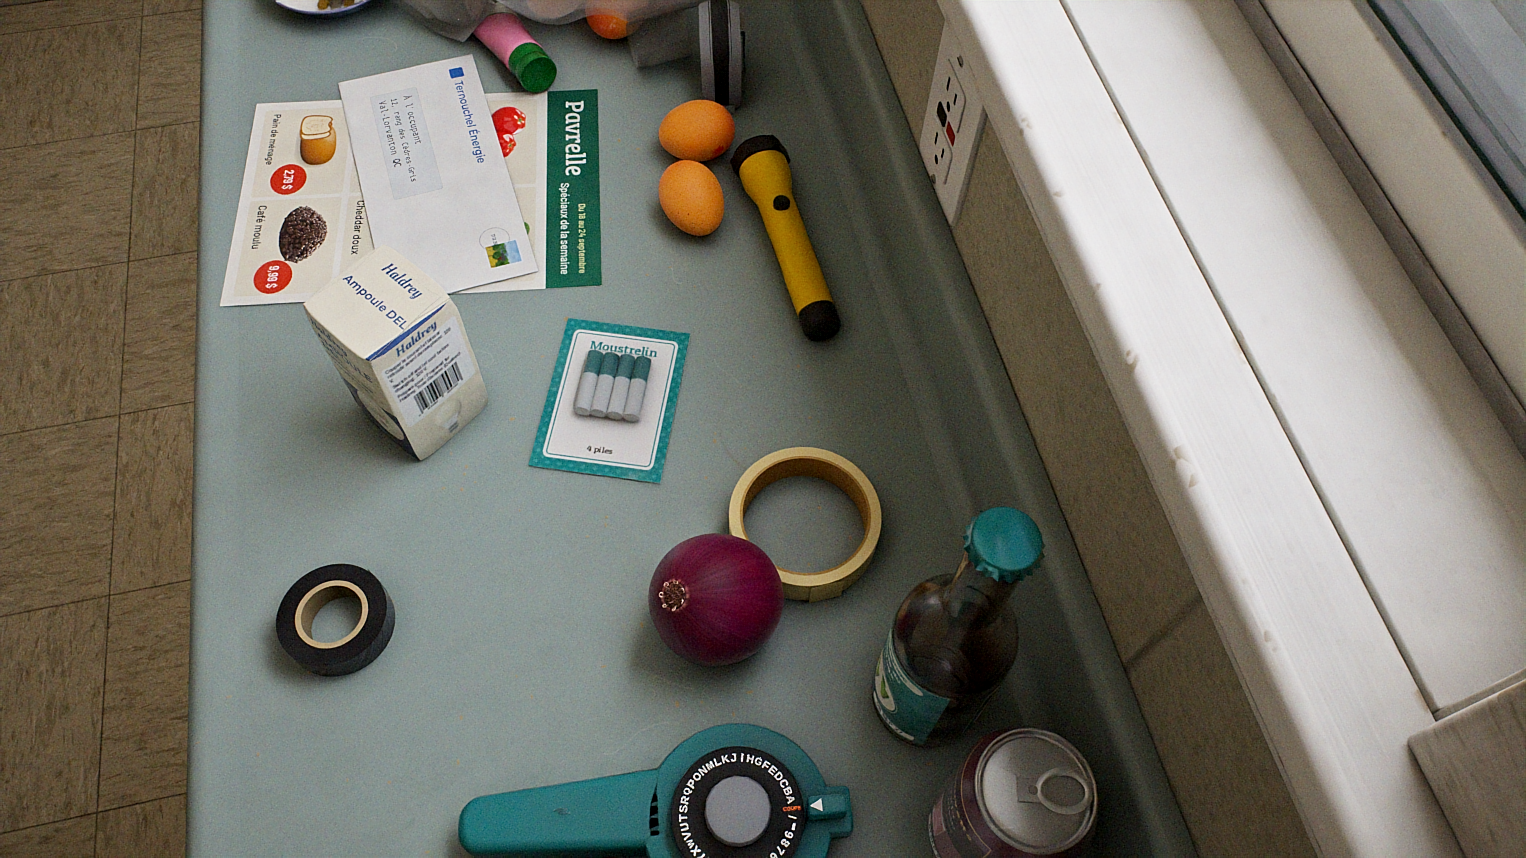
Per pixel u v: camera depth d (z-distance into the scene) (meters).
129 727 1.514
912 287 0.752
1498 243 0.388
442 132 0.850
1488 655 0.355
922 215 0.717
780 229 0.780
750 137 0.859
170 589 1.611
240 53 0.890
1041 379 0.610
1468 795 0.316
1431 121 0.408
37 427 1.736
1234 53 0.486
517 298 0.780
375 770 0.620
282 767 0.620
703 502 0.706
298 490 0.703
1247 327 0.415
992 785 0.508
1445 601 0.363
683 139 0.813
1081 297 0.436
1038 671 0.645
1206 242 0.434
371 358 0.614
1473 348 0.403
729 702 0.644
